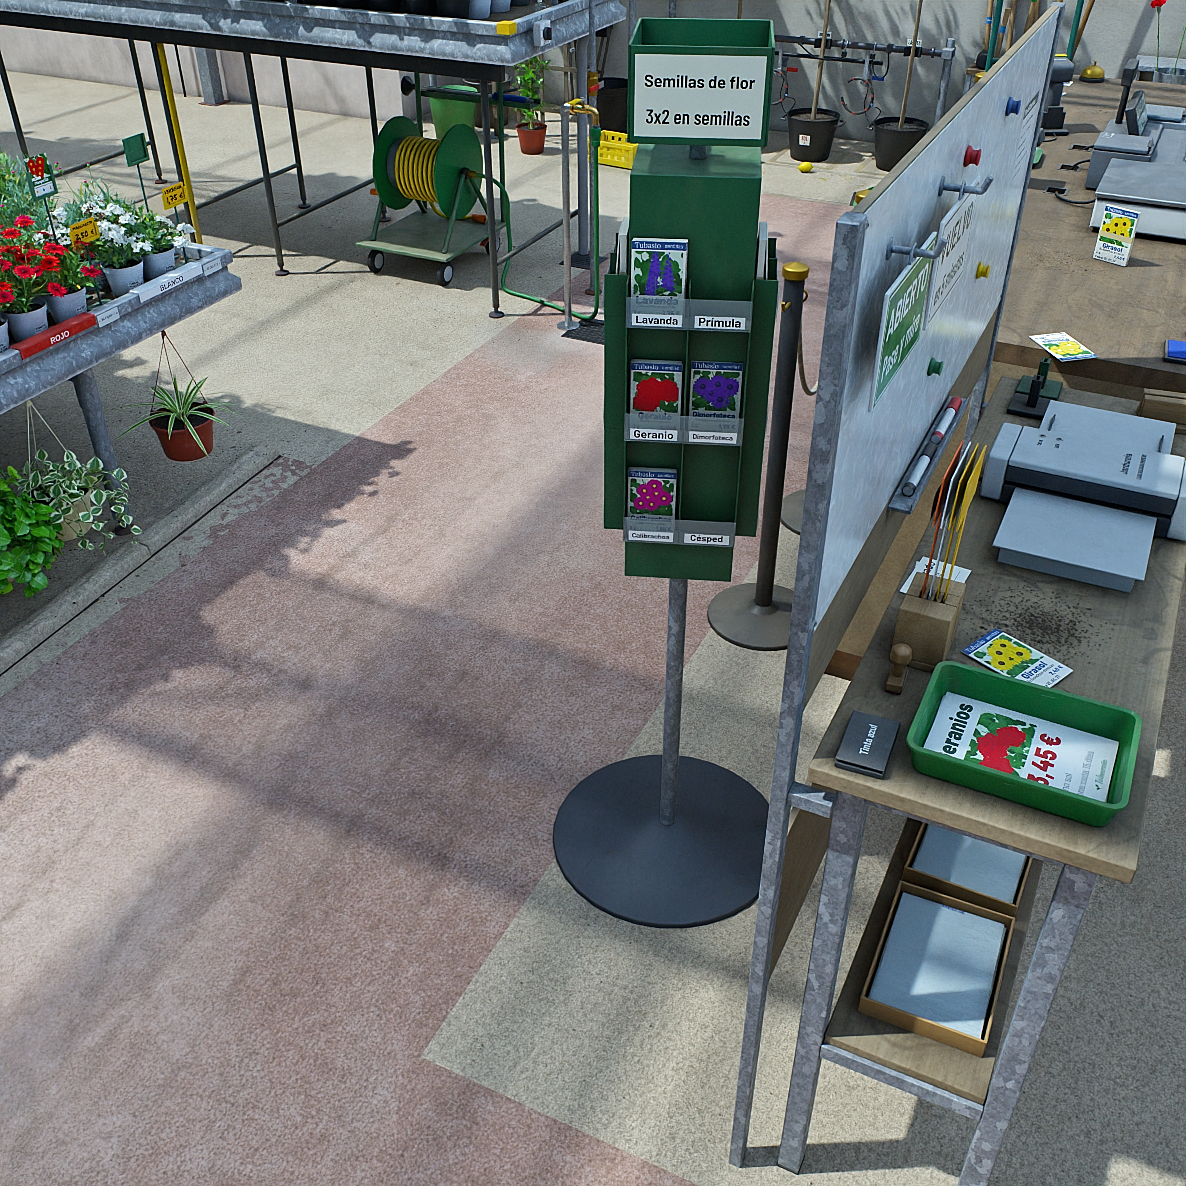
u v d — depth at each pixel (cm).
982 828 130.6
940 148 127.1
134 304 313.9
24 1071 203.4
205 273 334.0
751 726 273.7
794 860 163.0
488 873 238.5
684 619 212.6
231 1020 211.4
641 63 151.9
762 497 355.8
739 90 152.5
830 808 139.6
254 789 257.8
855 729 139.9
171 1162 190.4
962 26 614.5
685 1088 200.5
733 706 279.3
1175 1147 191.9
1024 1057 151.2
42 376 292.7
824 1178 187.9
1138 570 162.4
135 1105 198.3
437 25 406.7
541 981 217.8
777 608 304.3
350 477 366.1
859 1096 199.2
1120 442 191.8
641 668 290.8
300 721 275.5
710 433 177.7
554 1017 211.7
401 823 249.6
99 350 306.3
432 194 485.8
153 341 449.0
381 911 230.9
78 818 251.2
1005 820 130.0
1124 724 138.2
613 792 253.8
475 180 498.1
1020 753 137.4
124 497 311.4
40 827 249.0
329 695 283.0
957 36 617.9
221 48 452.7
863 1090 200.1
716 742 269.3
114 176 617.9
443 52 410.2
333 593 316.9
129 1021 211.3
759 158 166.1
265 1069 203.6
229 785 258.8
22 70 808.4
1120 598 163.4
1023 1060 151.6
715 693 283.1
